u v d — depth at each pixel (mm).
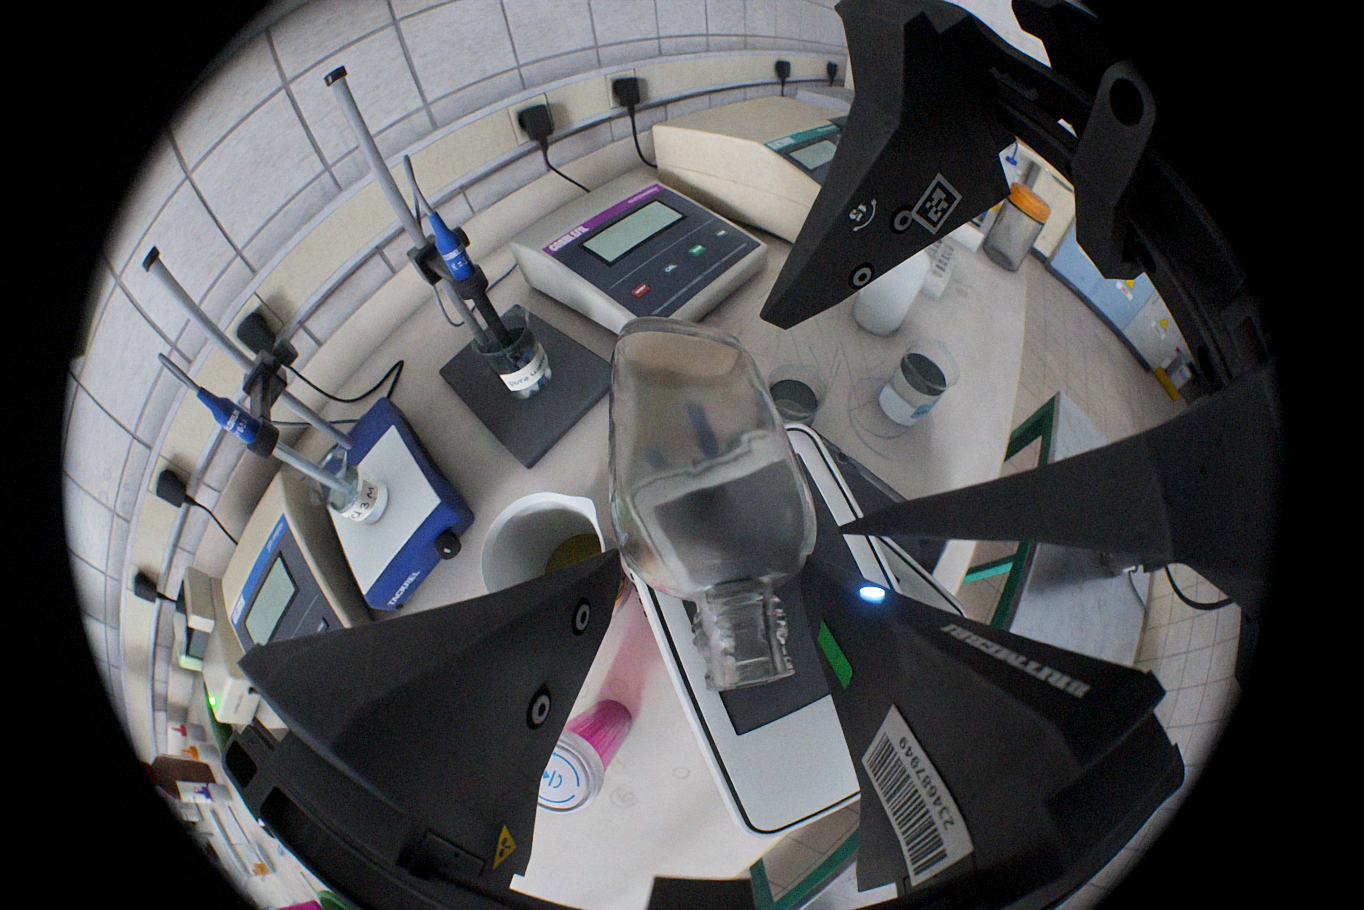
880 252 70
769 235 439
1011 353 336
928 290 376
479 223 433
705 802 192
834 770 114
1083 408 1252
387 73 171
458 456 325
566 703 63
